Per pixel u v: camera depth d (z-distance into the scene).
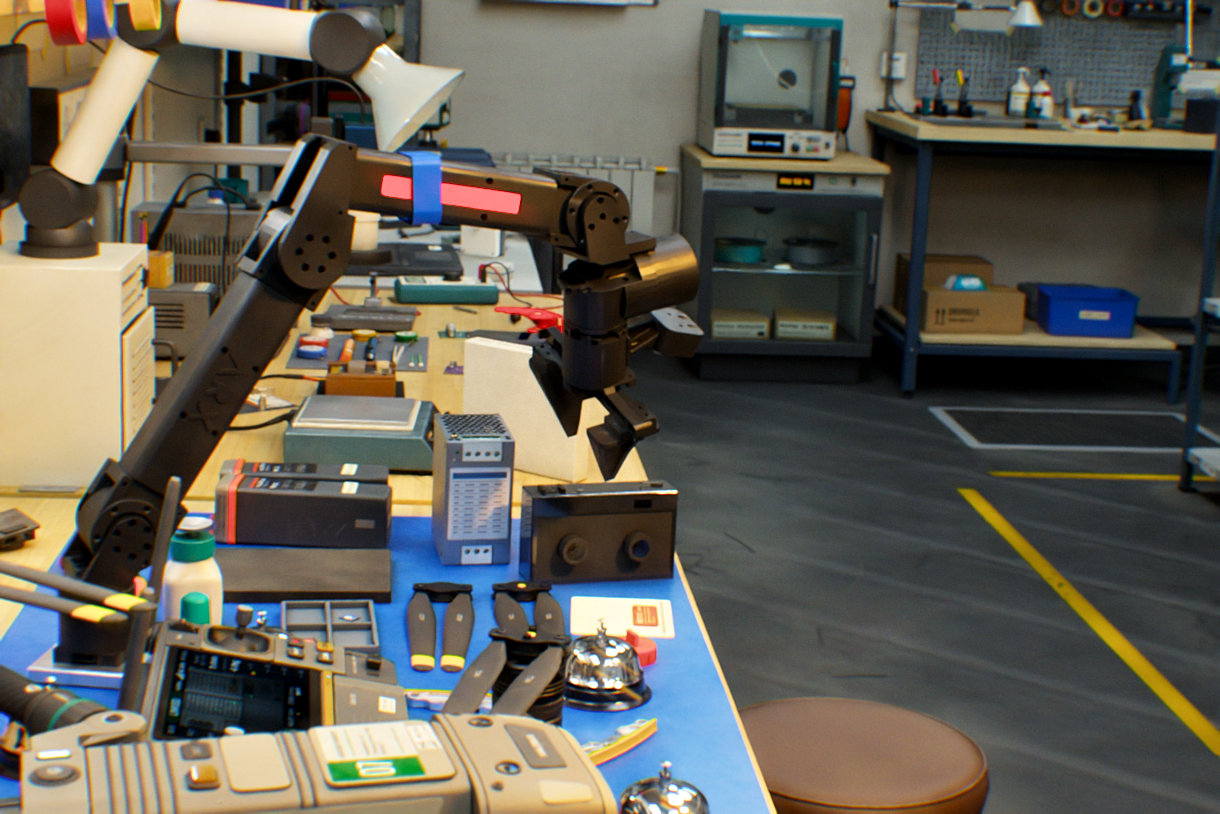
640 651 1.591
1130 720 3.592
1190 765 3.392
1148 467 5.549
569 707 1.498
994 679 3.776
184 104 4.047
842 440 5.715
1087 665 3.878
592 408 2.549
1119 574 4.502
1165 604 4.293
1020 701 3.664
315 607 1.682
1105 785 3.290
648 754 1.413
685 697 1.529
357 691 1.392
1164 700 3.700
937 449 5.655
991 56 6.862
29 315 2.016
